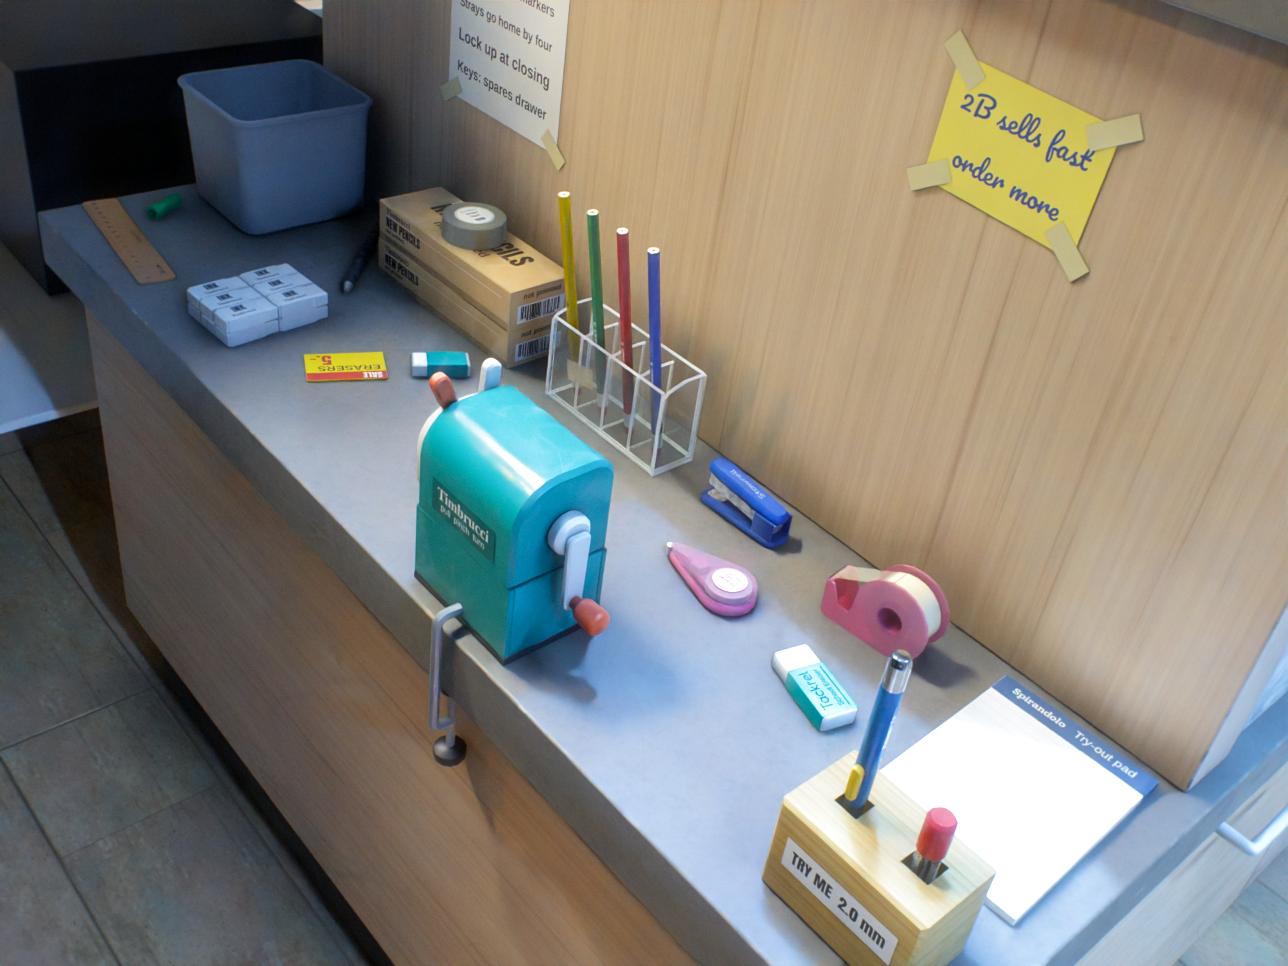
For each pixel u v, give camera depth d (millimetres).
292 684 1079
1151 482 699
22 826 1289
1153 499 702
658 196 931
